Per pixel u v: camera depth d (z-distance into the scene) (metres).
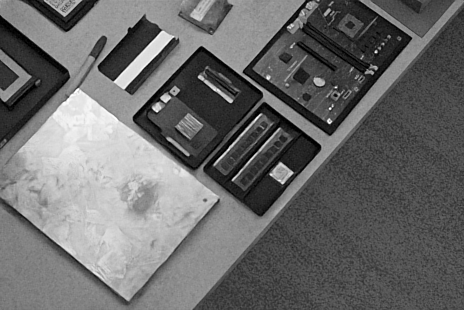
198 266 2.148
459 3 2.332
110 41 2.301
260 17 2.320
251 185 2.198
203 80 2.267
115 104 2.256
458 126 3.134
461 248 3.019
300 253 3.013
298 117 2.248
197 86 2.266
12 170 2.189
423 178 3.083
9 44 2.295
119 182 2.182
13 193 2.174
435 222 3.042
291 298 2.973
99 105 2.234
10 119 2.241
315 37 2.288
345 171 3.090
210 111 2.248
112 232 2.149
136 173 2.188
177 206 2.166
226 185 2.198
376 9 2.327
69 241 2.143
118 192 2.175
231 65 2.284
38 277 2.139
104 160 2.196
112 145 2.207
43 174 2.187
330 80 2.264
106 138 2.211
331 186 3.075
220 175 2.204
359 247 3.019
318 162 2.217
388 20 2.319
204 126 2.232
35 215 2.159
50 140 2.210
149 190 2.176
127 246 2.140
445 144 3.116
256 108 2.254
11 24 2.280
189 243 2.162
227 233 2.169
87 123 2.222
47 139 2.210
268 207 2.172
